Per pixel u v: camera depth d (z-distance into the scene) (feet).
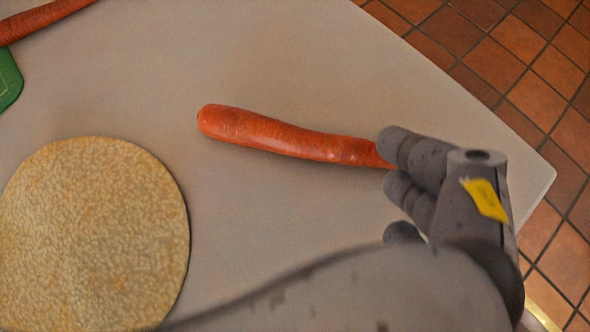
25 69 1.029
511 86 3.927
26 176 0.841
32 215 0.813
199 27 1.070
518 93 3.887
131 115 0.957
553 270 3.146
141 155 0.902
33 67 1.031
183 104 0.968
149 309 0.754
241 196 0.874
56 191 0.831
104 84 0.997
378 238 0.836
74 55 1.042
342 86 0.988
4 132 0.943
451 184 0.274
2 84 1.000
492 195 0.237
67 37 1.073
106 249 0.785
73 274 0.752
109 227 0.805
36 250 0.778
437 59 4.040
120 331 0.720
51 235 0.786
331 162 0.906
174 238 0.825
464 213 0.218
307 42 1.045
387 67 1.013
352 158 0.854
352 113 0.957
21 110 0.971
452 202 0.240
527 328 2.954
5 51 1.053
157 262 0.801
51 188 0.830
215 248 0.827
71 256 0.767
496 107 3.817
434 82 0.996
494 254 0.175
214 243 0.832
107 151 0.899
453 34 4.189
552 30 4.282
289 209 0.862
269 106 0.965
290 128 0.861
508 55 4.089
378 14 4.290
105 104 0.972
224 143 0.925
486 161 0.301
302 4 1.103
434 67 1.015
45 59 1.041
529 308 3.018
